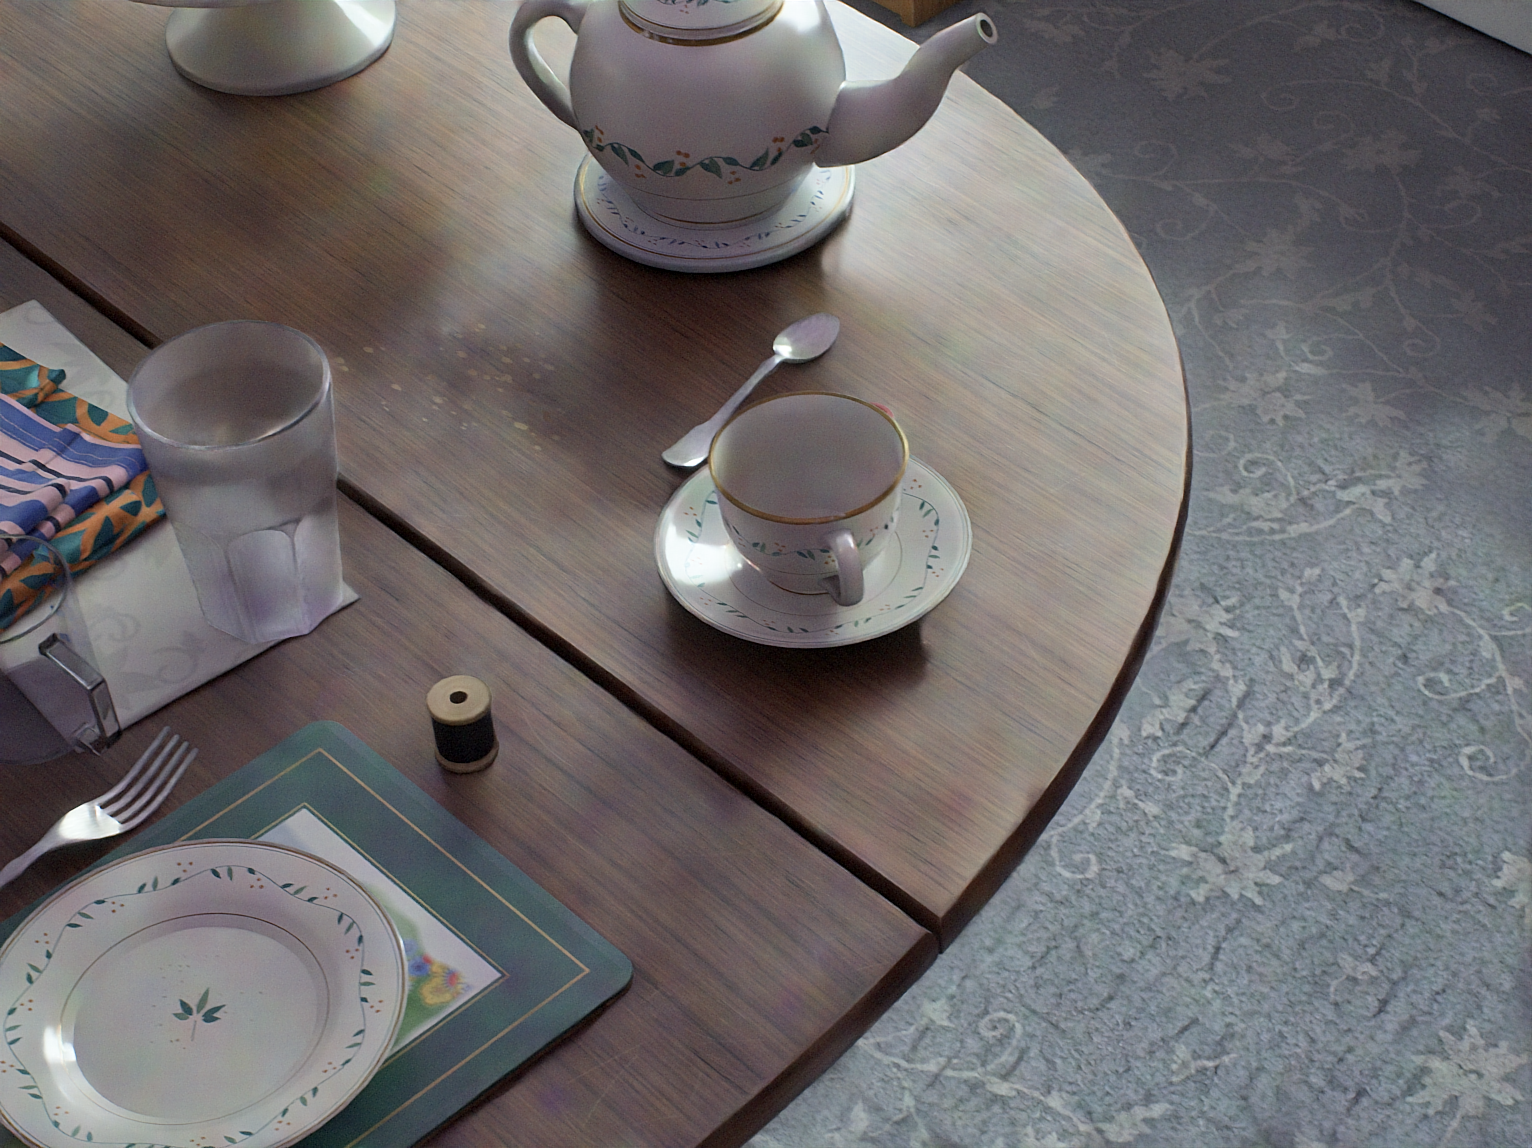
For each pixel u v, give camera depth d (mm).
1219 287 2761
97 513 1450
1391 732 2355
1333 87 2978
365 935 1254
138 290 1609
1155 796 2319
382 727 1369
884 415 1398
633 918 1281
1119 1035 2157
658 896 1289
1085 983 2192
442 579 1437
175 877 1284
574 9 1581
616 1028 1239
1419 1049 2136
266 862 1285
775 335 1557
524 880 1293
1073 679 1370
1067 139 2937
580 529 1458
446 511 1472
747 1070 1221
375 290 1600
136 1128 1194
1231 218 2834
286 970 1256
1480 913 2222
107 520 1445
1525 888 2237
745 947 1267
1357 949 2203
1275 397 2648
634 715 1367
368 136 1701
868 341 1550
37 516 1433
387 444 1510
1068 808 2315
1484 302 2728
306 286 1605
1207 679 2406
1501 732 2350
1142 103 2974
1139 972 2197
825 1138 2105
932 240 1609
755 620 1386
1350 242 2800
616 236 1604
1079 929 2229
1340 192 2855
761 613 1393
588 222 1615
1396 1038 2144
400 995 1228
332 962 1251
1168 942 2216
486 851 1306
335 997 1239
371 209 1652
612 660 1393
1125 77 3007
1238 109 2959
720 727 1359
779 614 1395
